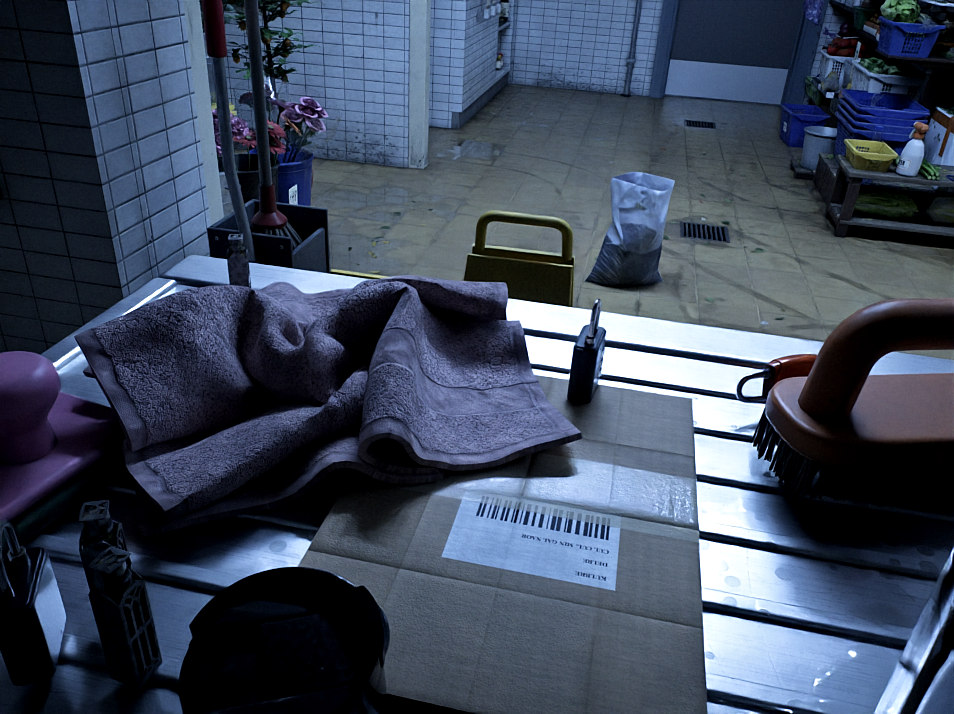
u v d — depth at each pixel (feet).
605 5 18.485
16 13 4.146
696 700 0.921
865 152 10.342
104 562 0.837
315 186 11.608
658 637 1.000
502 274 5.086
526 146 14.329
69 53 4.190
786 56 18.488
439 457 1.251
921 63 11.153
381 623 0.852
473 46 15.187
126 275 4.893
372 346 1.469
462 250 9.677
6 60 4.289
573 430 1.316
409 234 10.067
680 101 18.891
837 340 1.211
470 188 11.920
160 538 1.144
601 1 18.463
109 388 1.218
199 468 1.168
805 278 9.462
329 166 12.553
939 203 10.688
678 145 15.001
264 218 5.264
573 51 19.119
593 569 1.100
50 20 4.124
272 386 1.355
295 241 5.409
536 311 1.848
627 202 8.507
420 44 11.765
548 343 1.738
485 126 15.546
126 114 4.660
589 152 14.187
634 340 1.744
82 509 0.907
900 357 1.739
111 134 4.554
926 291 9.303
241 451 1.179
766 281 9.316
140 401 1.234
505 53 19.292
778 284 9.254
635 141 15.103
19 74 4.313
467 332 1.590
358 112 12.435
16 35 4.206
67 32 4.136
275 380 1.331
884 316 1.183
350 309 1.396
